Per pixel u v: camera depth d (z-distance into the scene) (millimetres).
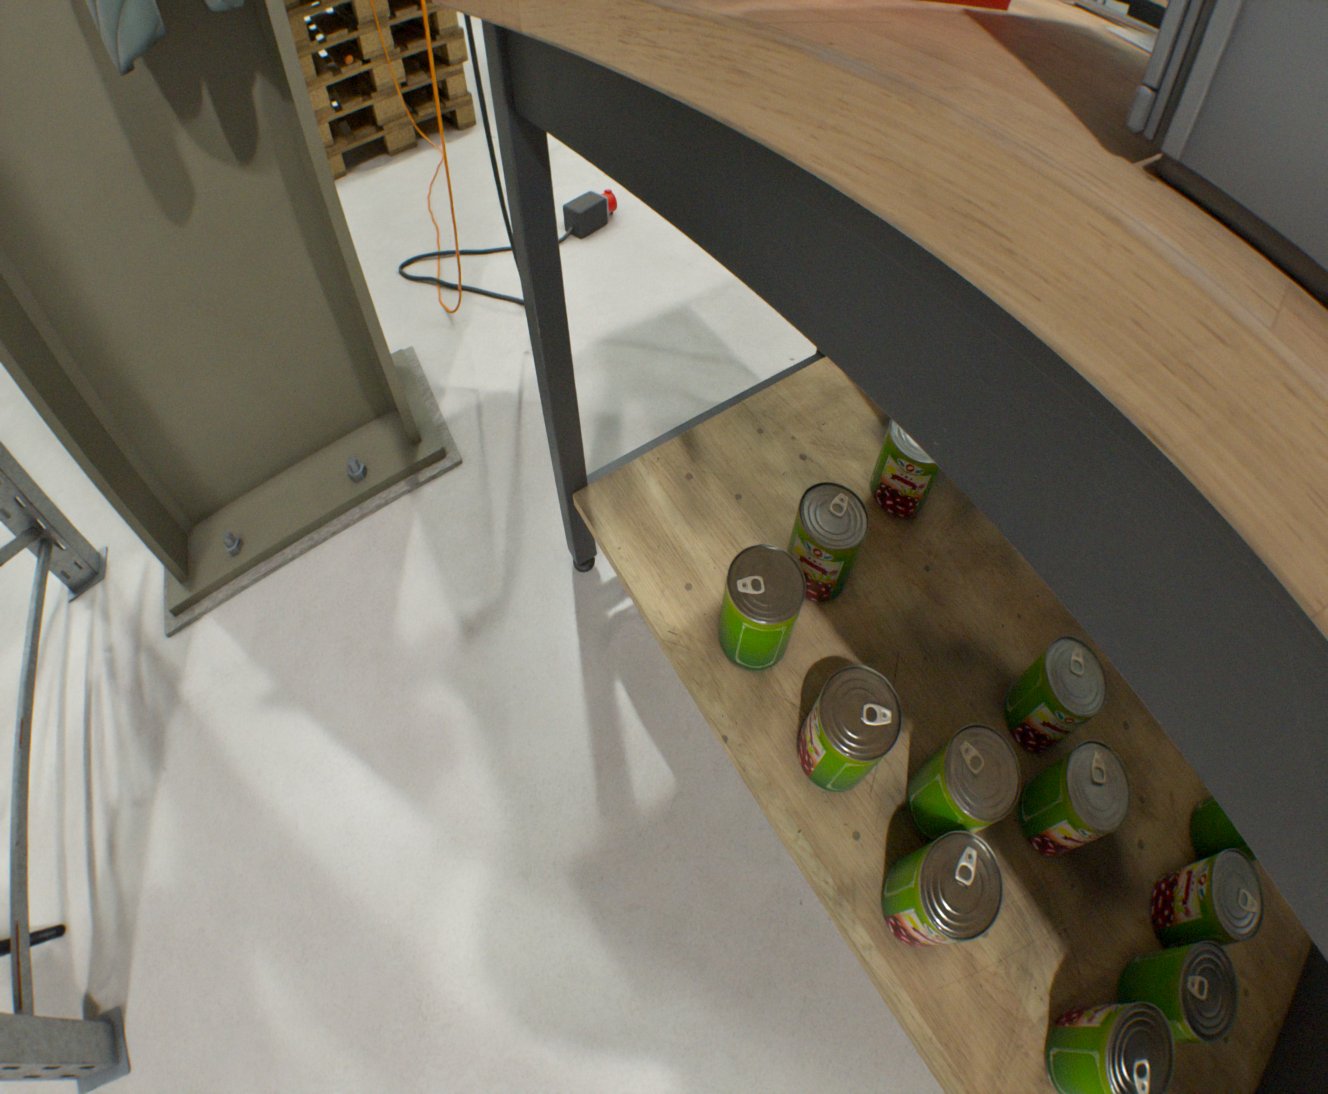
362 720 939
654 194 358
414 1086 626
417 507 1198
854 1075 625
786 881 787
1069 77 168
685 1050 663
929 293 207
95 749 873
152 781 850
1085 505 175
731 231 305
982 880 490
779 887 783
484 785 881
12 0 417
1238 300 79
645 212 1878
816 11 187
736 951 736
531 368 1430
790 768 683
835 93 153
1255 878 425
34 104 516
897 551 852
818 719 604
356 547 1144
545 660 1002
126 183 684
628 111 341
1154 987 422
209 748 896
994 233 129
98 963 653
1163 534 148
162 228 768
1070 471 177
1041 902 558
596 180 2044
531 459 1260
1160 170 110
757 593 688
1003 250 128
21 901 560
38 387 663
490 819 851
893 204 154
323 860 802
